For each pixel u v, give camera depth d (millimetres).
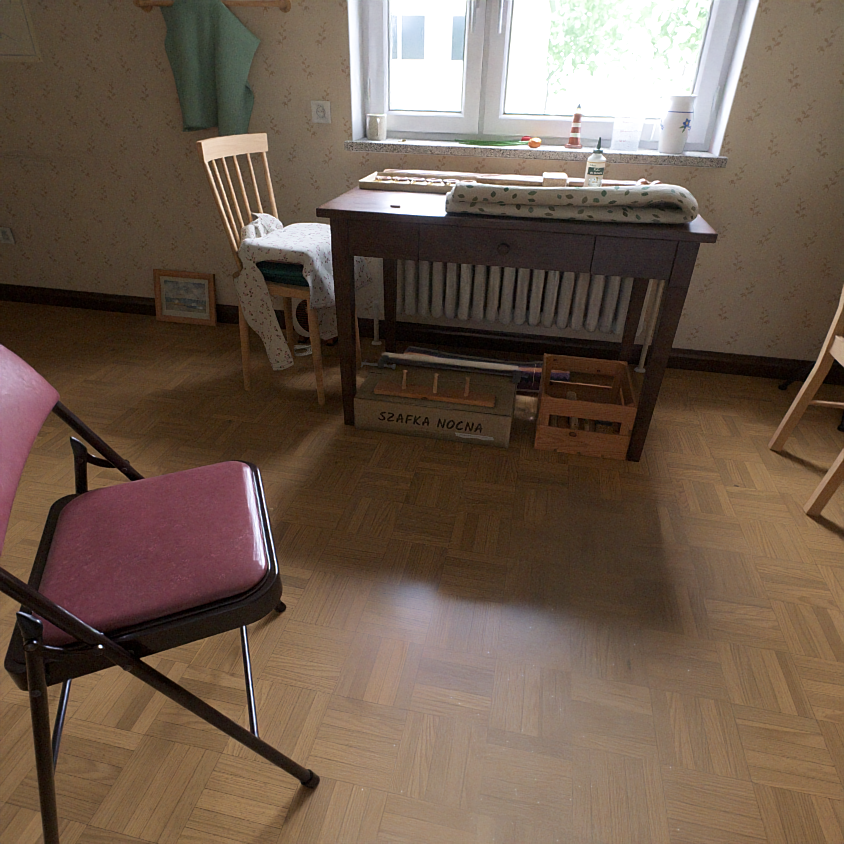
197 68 2299
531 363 2411
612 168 2250
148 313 3003
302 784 1028
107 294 3005
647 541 1611
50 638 767
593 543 1600
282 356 2147
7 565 1488
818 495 1683
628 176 2252
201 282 2843
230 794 1030
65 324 2880
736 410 2262
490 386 2105
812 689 1228
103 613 792
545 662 1272
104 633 780
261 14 2235
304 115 2384
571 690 1215
